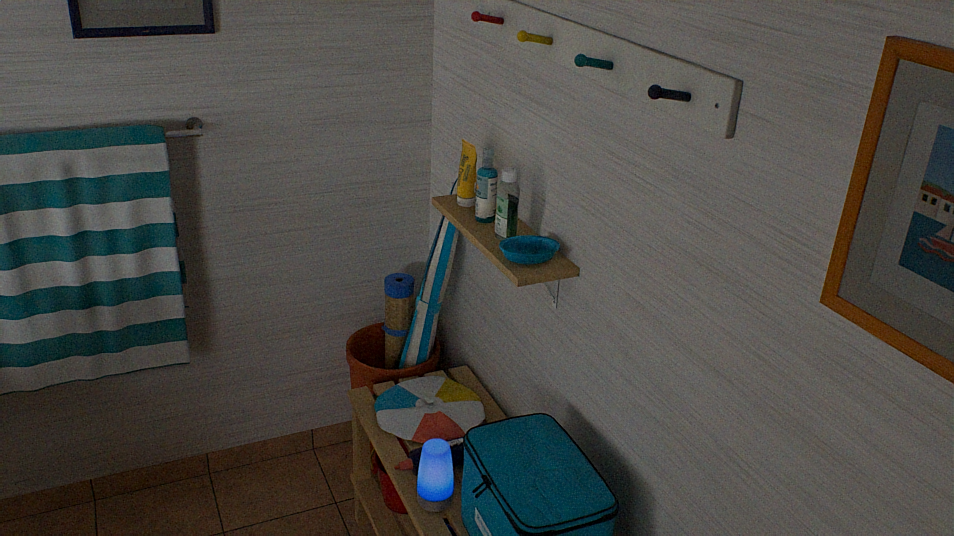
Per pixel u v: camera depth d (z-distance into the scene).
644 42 1.441
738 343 1.331
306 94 2.233
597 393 1.769
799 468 1.246
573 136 1.705
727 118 1.253
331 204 2.399
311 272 2.464
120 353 2.209
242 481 2.576
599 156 1.626
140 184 2.054
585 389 1.814
